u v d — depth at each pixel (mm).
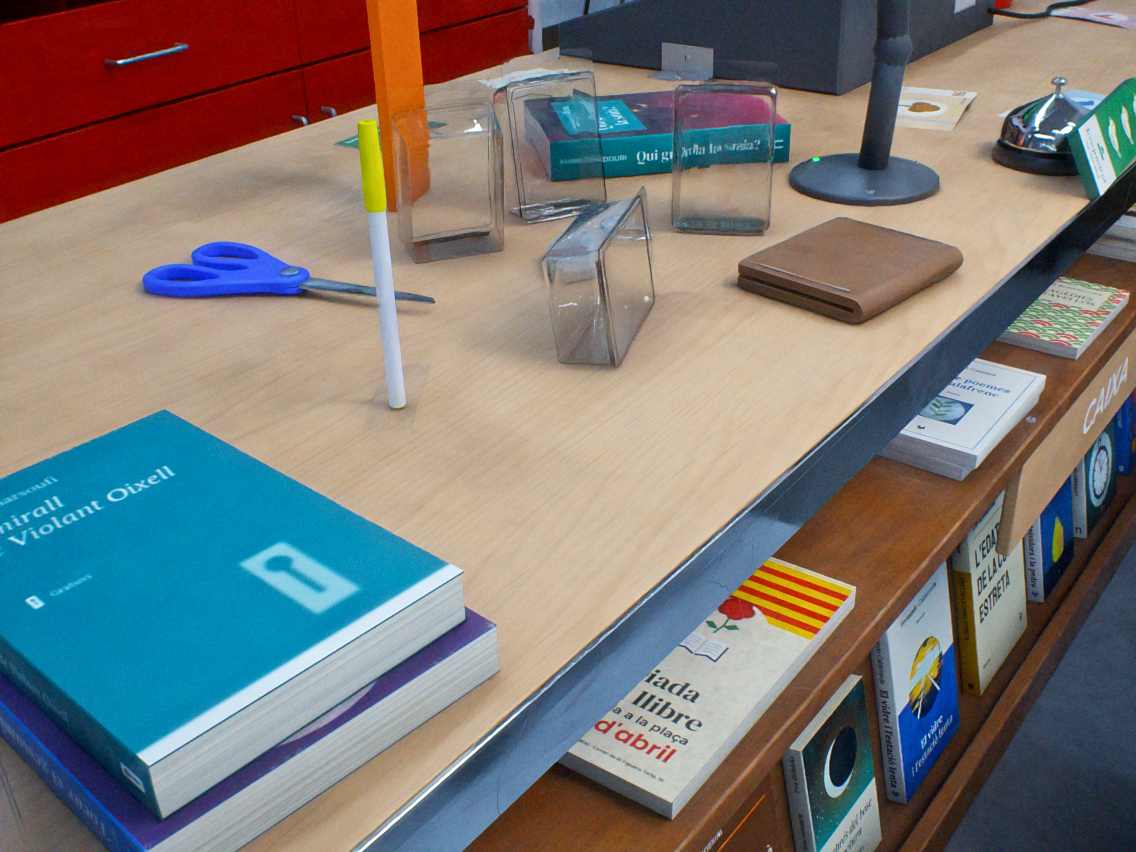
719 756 642
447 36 2631
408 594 415
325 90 2404
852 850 1059
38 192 1981
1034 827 1522
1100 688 1739
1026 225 828
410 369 665
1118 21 1399
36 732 392
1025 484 974
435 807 401
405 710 413
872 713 1111
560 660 450
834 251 747
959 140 1006
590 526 526
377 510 542
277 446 595
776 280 722
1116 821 1524
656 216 865
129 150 2094
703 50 1203
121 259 828
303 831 381
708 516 530
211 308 748
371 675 407
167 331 720
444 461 578
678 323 705
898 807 1144
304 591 418
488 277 776
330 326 718
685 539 515
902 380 645
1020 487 965
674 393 630
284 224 877
